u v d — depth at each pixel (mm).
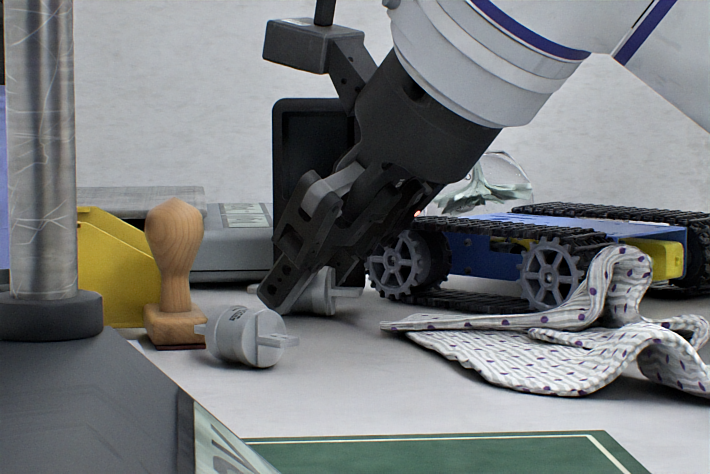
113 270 1027
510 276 1128
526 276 1056
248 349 897
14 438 282
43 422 294
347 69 1025
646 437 746
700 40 903
